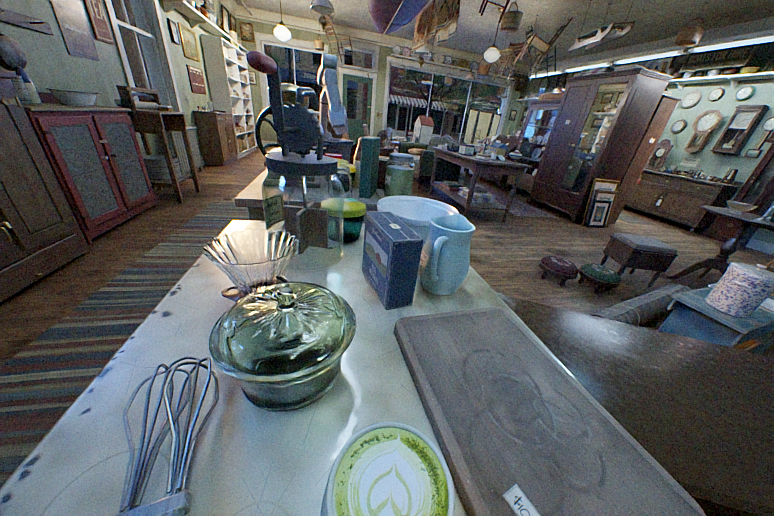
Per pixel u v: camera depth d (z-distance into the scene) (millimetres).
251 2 5770
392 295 421
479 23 5412
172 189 3233
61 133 1675
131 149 2302
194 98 4296
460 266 454
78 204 1790
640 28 4596
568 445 252
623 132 3426
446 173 4666
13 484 193
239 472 219
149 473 193
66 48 2134
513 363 338
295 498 209
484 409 276
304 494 212
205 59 4622
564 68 5749
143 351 311
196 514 193
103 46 2504
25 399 927
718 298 1184
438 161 4528
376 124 8074
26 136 1394
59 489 195
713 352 923
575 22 4755
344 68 7175
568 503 210
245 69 6050
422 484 171
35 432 843
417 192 4560
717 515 719
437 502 163
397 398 296
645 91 3211
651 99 3282
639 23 4424
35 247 1460
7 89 1301
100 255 1797
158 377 285
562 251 2861
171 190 3195
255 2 5746
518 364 337
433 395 285
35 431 845
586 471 233
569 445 252
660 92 3266
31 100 1721
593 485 224
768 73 3552
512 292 1984
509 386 306
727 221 4025
